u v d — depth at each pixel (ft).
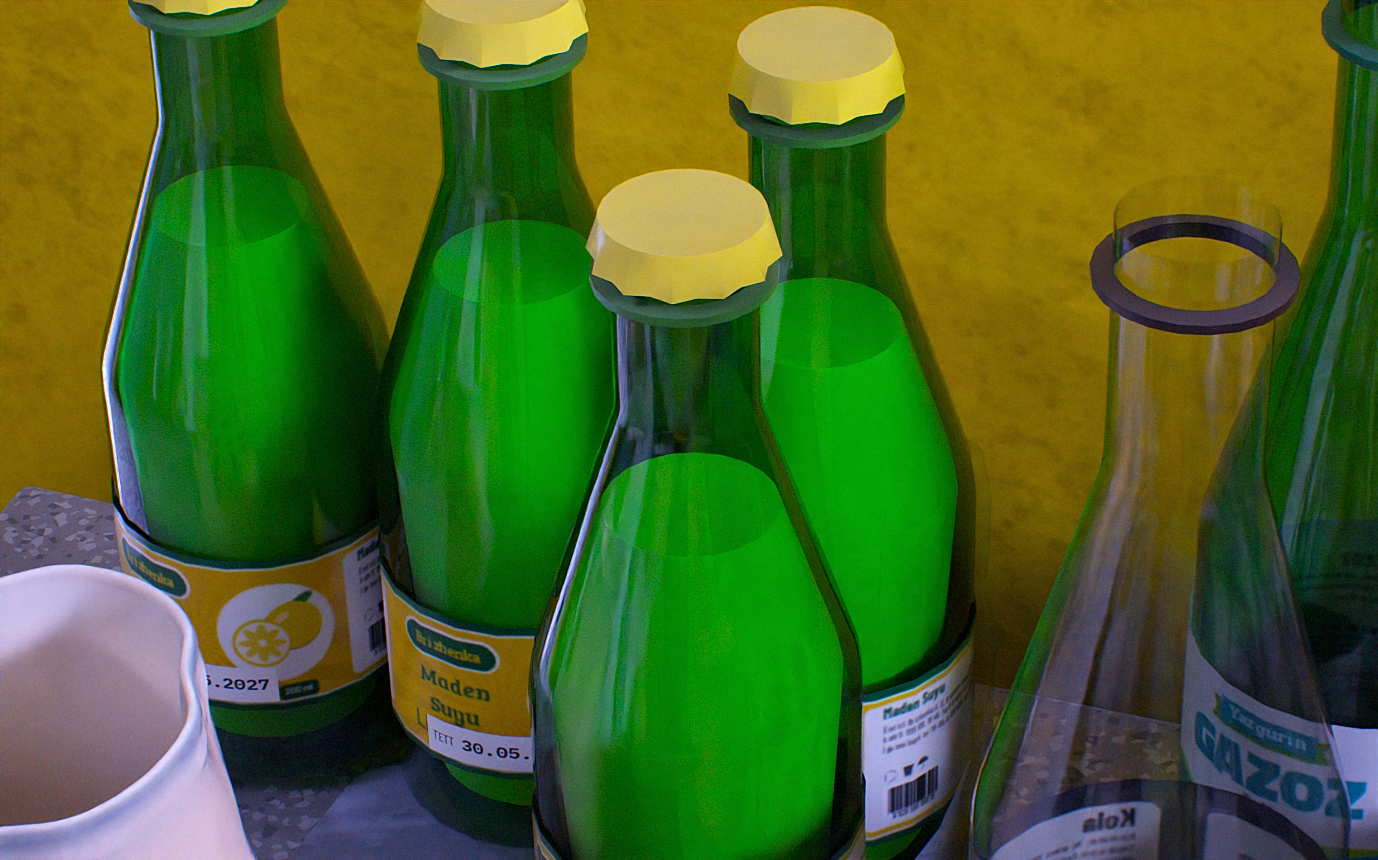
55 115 2.578
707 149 2.405
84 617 2.056
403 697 2.303
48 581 2.048
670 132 2.407
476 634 2.226
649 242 1.859
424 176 2.495
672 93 2.391
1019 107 2.307
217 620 2.305
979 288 2.389
